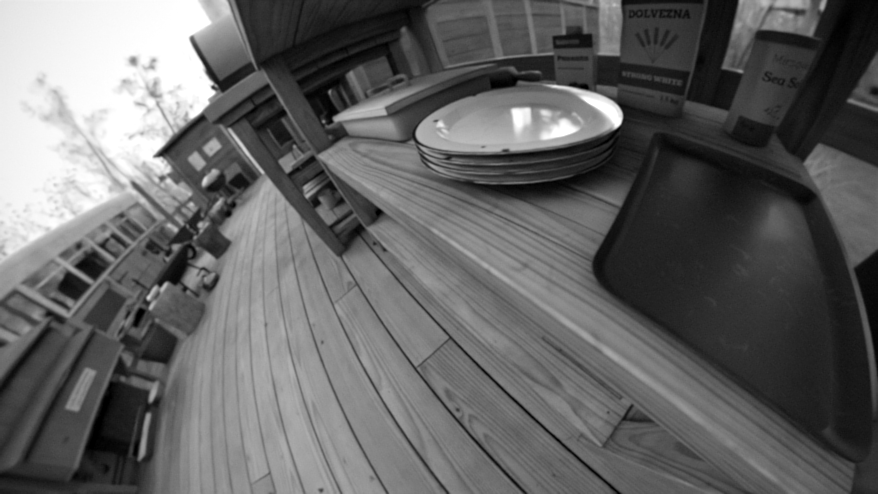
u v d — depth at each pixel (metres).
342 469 0.418
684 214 0.105
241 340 0.890
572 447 0.322
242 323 0.979
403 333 0.672
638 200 0.128
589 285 0.110
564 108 0.209
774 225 0.059
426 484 0.359
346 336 0.728
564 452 0.322
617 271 0.106
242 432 0.538
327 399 0.581
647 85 0.191
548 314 0.114
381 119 0.349
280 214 1.836
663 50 0.139
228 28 0.363
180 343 1.124
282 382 0.662
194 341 1.058
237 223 2.518
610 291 0.099
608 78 0.368
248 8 0.148
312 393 0.606
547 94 0.227
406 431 0.466
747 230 0.071
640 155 0.161
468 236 0.167
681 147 0.141
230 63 0.421
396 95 0.344
